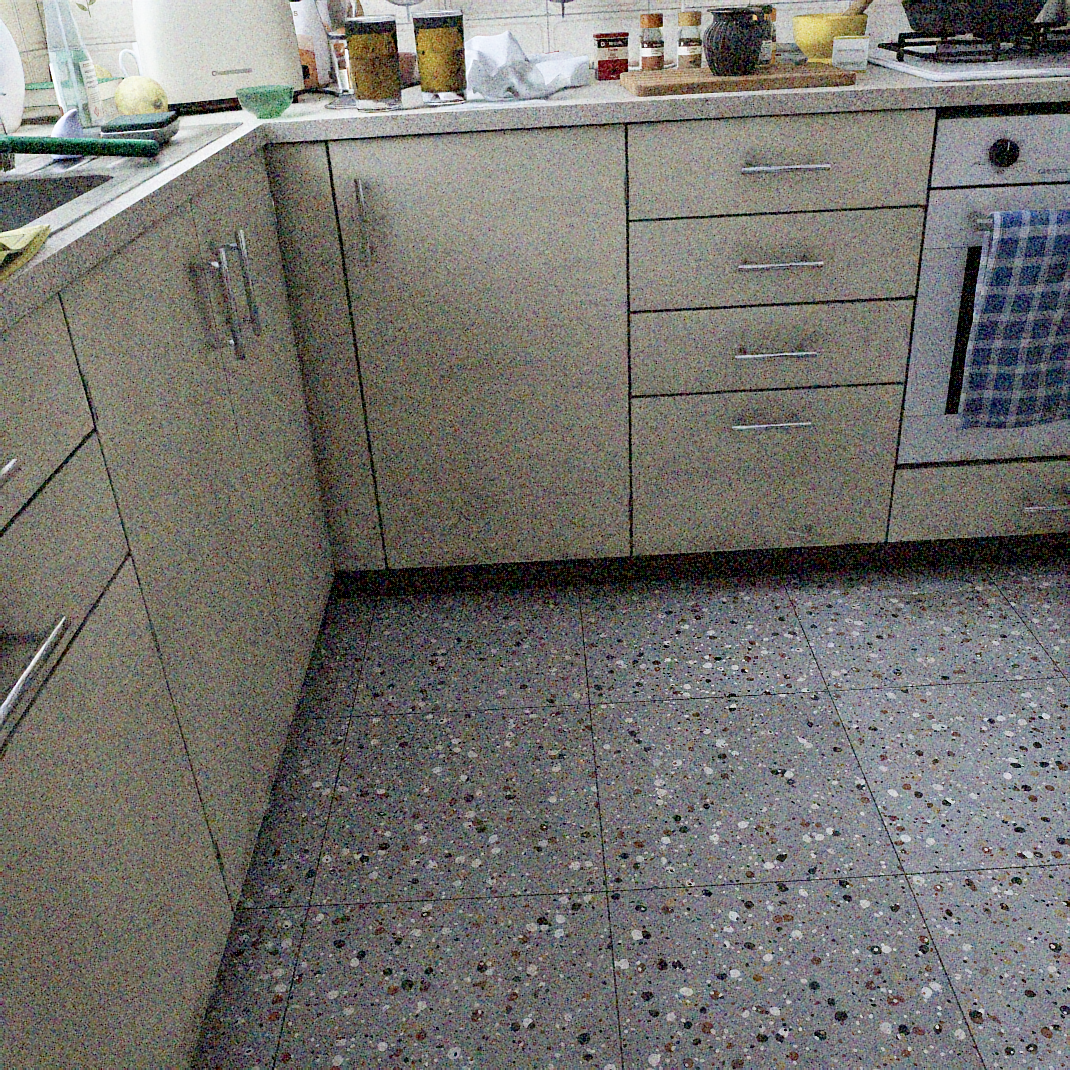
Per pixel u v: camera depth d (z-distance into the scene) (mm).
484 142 1588
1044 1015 1185
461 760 1626
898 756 1582
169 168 1221
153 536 1061
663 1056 1168
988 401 1740
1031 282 1635
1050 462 1873
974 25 1697
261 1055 1193
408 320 1721
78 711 873
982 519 1927
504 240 1661
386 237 1654
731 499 1896
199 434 1220
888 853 1414
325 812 1539
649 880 1395
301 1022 1230
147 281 1080
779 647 1845
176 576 1120
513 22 2039
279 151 1587
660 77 1669
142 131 1398
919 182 1629
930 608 1928
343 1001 1253
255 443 1455
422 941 1326
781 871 1396
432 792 1566
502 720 1707
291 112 1661
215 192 1328
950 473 1879
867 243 1674
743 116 1585
